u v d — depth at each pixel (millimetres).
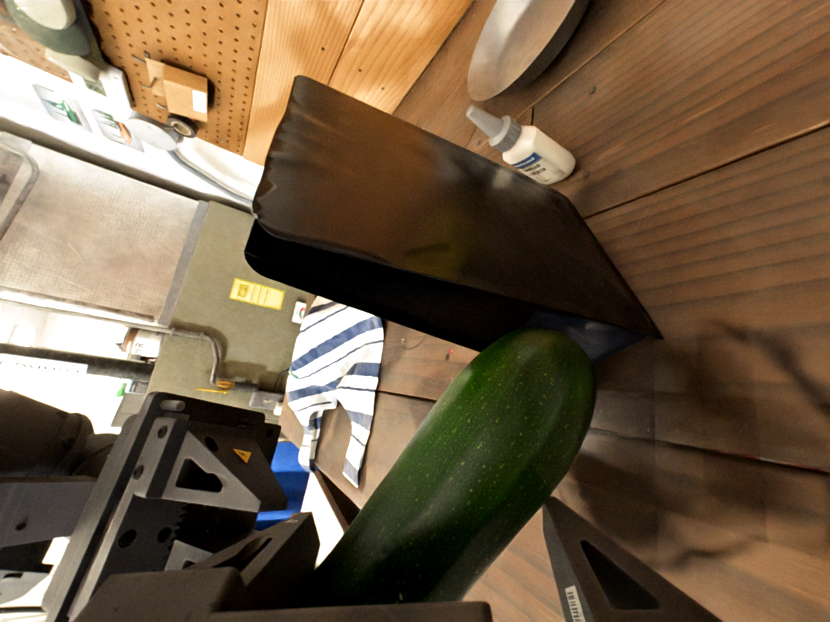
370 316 487
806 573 124
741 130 175
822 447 128
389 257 118
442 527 101
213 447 162
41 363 993
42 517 154
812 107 155
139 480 147
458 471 105
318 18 561
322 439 592
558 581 108
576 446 112
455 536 100
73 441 183
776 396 141
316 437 617
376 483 397
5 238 961
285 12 561
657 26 232
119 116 916
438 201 154
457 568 101
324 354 536
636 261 203
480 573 105
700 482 154
